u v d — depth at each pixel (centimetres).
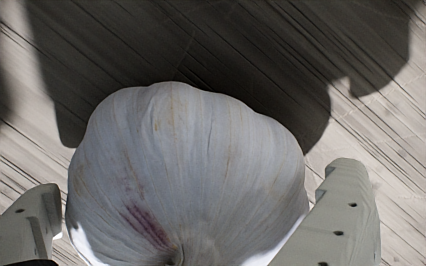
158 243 18.3
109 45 20.9
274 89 21.7
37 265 15.1
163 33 20.8
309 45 21.3
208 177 18.3
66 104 21.5
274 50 21.3
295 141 20.0
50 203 20.0
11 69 20.9
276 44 21.2
